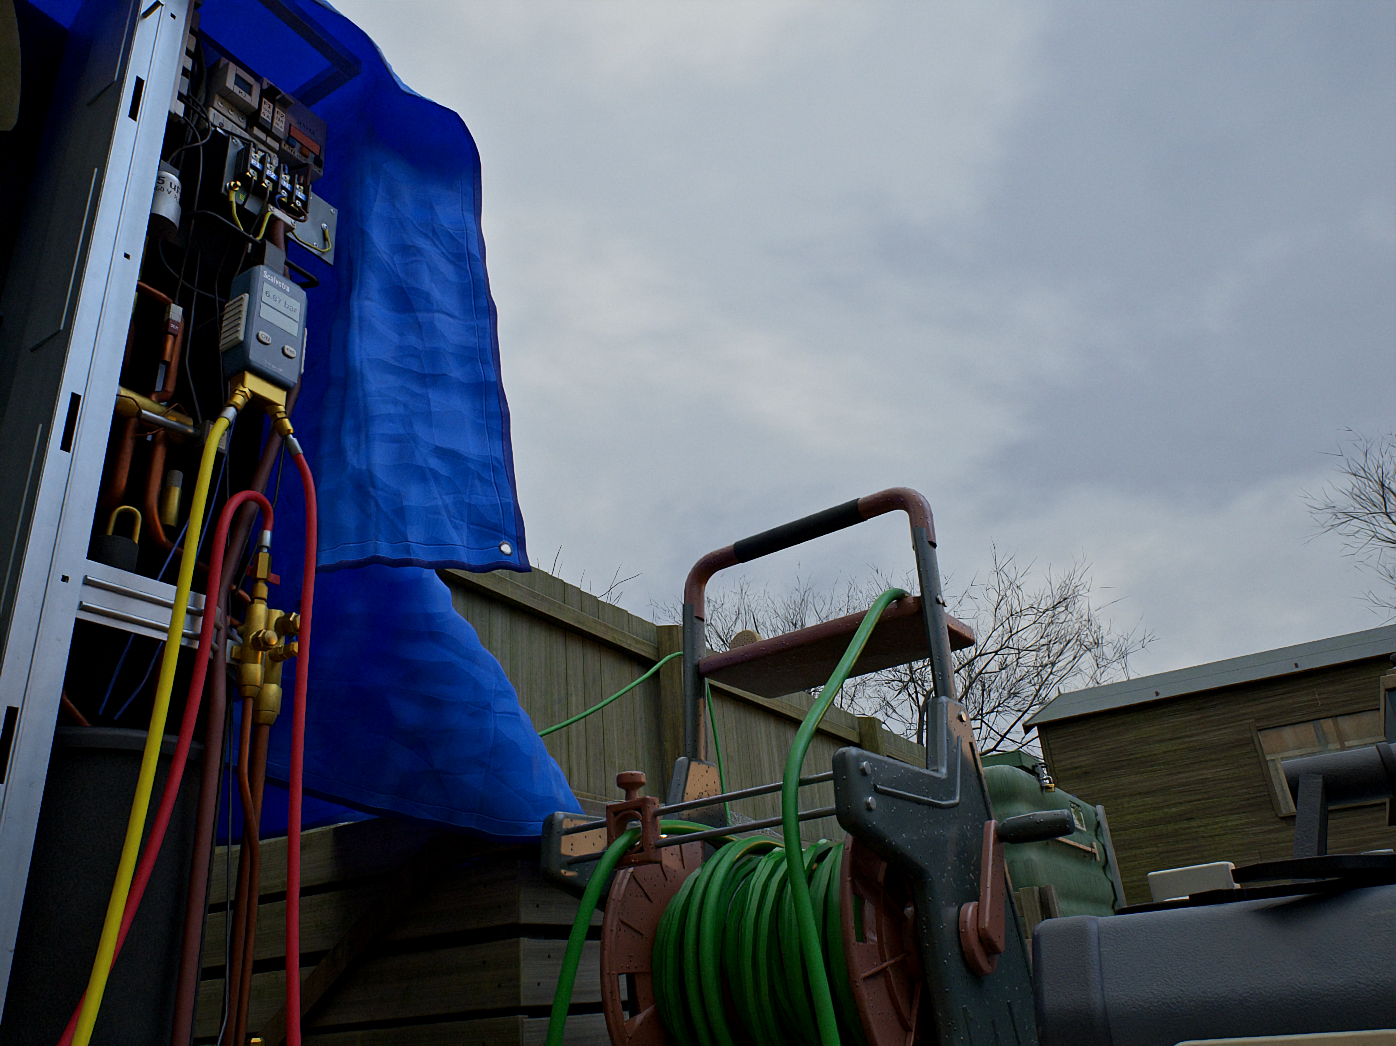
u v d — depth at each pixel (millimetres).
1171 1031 431
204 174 1269
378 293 1300
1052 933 482
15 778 803
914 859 1083
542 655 3520
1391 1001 397
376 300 1292
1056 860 4676
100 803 890
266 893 1739
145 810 825
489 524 1217
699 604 1650
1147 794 7157
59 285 999
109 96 1096
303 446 1331
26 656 835
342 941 1587
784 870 1212
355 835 1674
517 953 1437
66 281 993
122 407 1039
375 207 1358
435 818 1423
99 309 982
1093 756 7419
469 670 1456
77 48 1262
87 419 939
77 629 1157
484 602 3335
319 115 1523
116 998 848
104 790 895
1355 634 8084
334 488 1164
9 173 1244
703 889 1217
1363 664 6740
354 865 1653
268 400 1096
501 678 1514
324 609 1453
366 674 1433
